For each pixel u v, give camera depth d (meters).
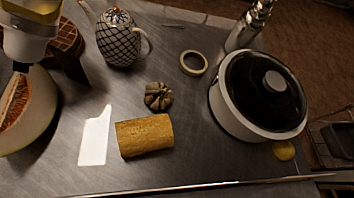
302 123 0.470
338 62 2.563
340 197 1.371
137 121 0.382
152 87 0.467
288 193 0.482
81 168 0.378
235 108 0.430
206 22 0.718
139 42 0.459
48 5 0.268
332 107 2.076
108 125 0.432
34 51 0.292
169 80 0.541
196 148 0.468
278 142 0.526
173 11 0.693
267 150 0.525
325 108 2.034
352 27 3.222
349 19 3.345
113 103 0.461
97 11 0.586
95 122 0.427
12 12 0.253
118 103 0.464
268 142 0.539
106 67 0.502
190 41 0.643
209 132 0.499
